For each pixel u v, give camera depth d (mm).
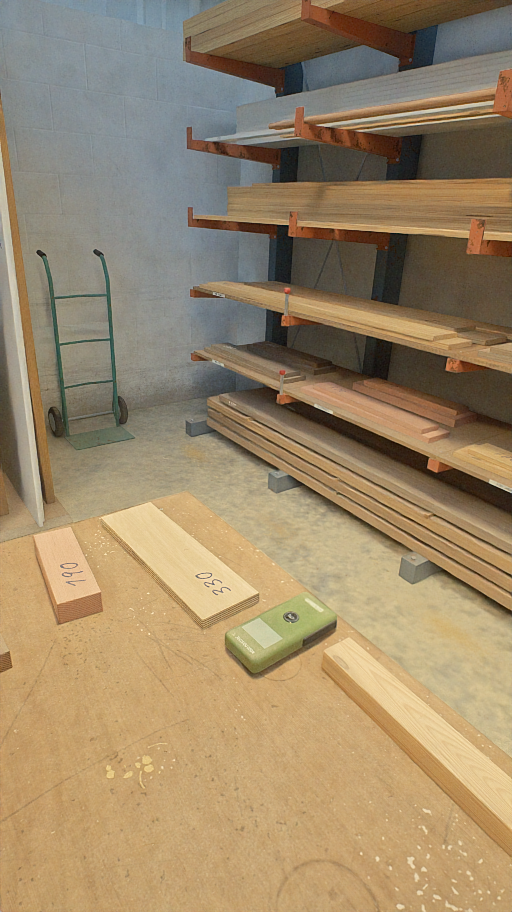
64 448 3467
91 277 3615
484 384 2731
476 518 2143
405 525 2372
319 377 3054
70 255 3490
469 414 2456
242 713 628
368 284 3202
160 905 453
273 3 2392
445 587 2305
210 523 1001
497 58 1933
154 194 3656
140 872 475
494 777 532
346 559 2466
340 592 2251
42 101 3105
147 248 3761
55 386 3741
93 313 3710
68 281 3541
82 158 3328
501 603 2057
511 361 1829
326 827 515
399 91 2276
